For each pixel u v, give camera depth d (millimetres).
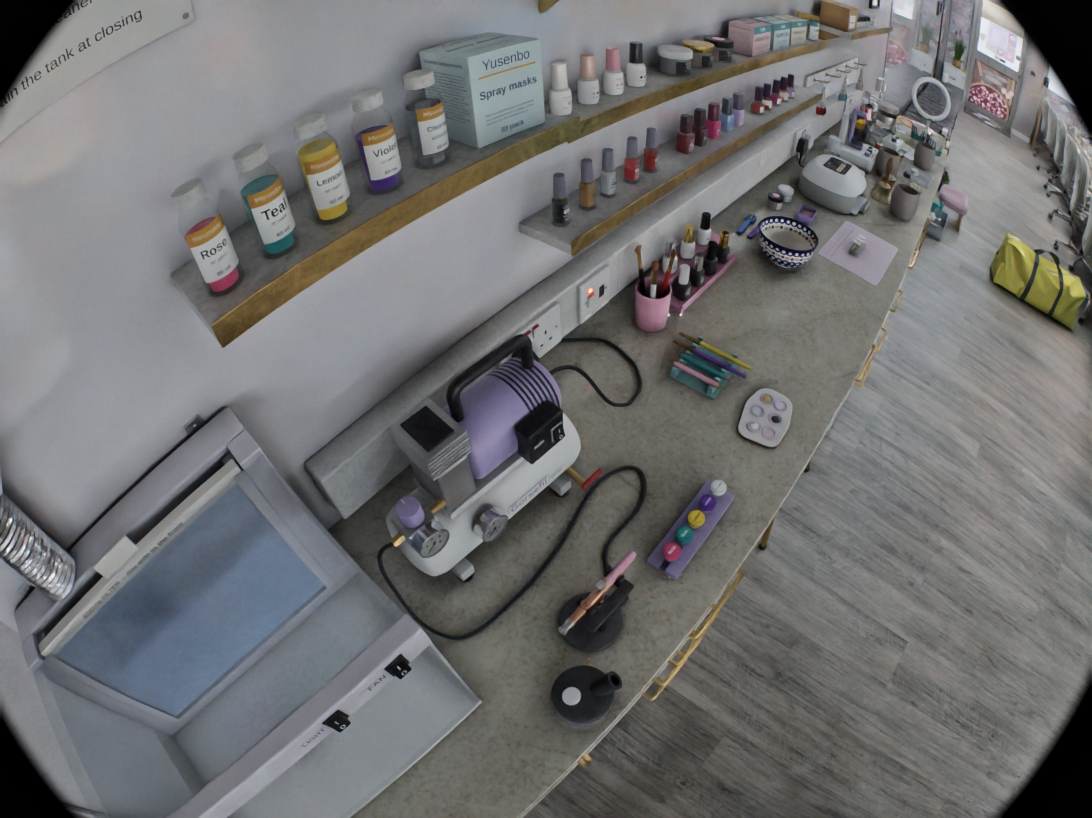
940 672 1345
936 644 1414
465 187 534
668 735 1387
